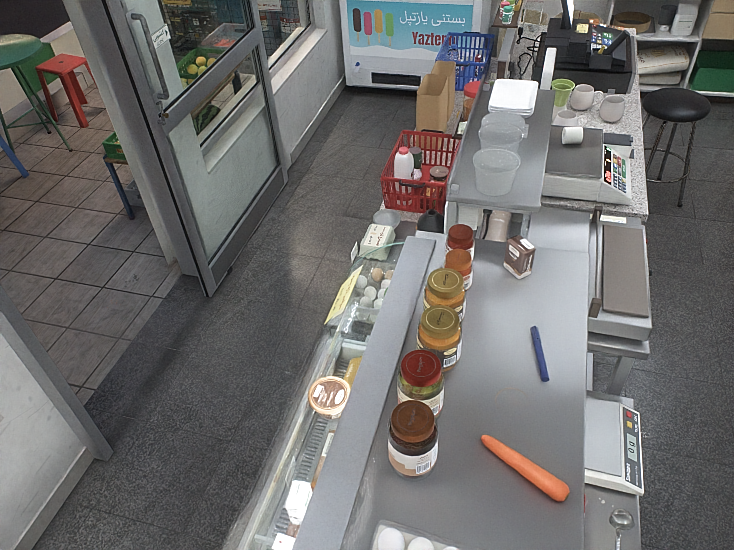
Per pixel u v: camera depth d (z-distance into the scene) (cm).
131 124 268.8
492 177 153.0
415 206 251.9
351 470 105.4
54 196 397.5
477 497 101.5
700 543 214.8
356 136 433.5
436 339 115.4
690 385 262.8
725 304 295.9
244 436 255.8
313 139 433.7
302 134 422.1
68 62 448.7
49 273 340.9
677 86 440.7
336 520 99.1
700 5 424.7
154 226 317.8
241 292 320.8
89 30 251.2
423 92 284.4
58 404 224.5
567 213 194.6
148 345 296.8
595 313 164.9
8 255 354.7
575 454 106.3
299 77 401.6
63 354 295.9
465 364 122.0
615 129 250.6
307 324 301.1
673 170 380.3
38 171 421.2
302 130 421.0
